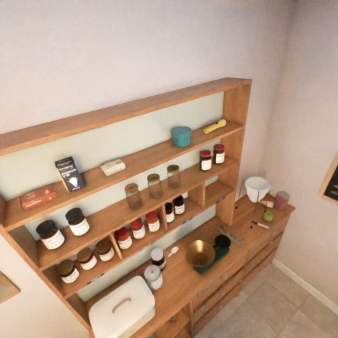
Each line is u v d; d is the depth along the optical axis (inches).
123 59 29.35
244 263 61.95
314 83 48.62
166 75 34.47
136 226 40.18
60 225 34.84
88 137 31.00
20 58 22.93
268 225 60.99
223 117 46.78
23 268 34.70
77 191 28.41
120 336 38.16
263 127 60.66
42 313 41.75
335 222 57.34
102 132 31.95
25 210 26.00
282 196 68.88
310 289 73.79
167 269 52.42
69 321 47.81
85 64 26.87
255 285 79.06
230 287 64.69
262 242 63.41
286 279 79.76
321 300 71.56
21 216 25.07
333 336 63.74
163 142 39.61
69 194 28.00
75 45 25.34
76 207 35.12
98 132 31.57
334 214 56.71
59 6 22.92
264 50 46.04
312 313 69.42
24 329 40.81
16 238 25.82
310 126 53.05
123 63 29.59
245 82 37.05
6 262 32.47
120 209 37.84
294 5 45.30
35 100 25.42
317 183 57.30
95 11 25.02
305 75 49.52
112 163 32.00
